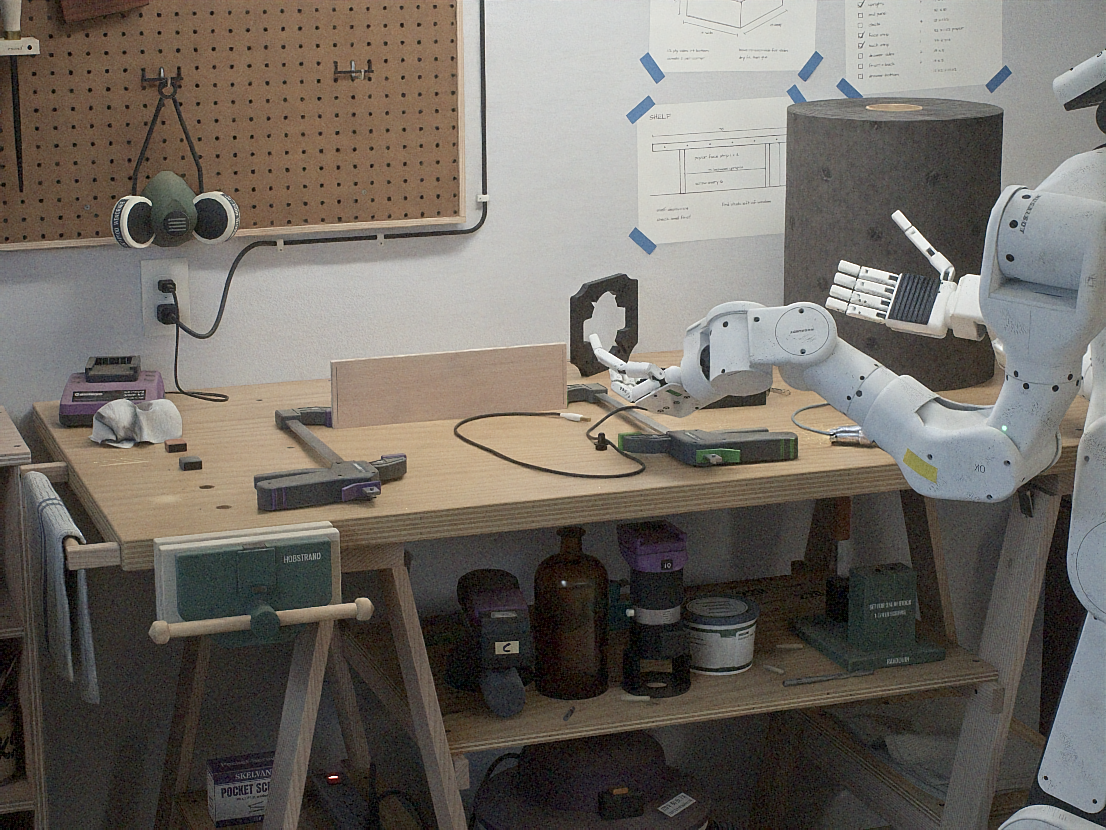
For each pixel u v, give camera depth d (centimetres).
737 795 401.9
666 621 318.6
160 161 343.7
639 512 299.5
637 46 367.1
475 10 357.2
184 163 344.9
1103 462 285.6
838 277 338.4
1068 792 302.8
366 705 375.5
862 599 330.4
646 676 327.8
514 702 310.4
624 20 365.4
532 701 318.5
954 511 404.3
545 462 311.5
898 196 342.6
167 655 362.7
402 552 292.6
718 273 379.9
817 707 382.7
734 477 303.6
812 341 289.1
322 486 291.5
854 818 409.3
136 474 306.8
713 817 399.8
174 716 354.9
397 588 294.6
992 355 357.9
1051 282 269.8
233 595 276.4
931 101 364.0
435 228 362.4
